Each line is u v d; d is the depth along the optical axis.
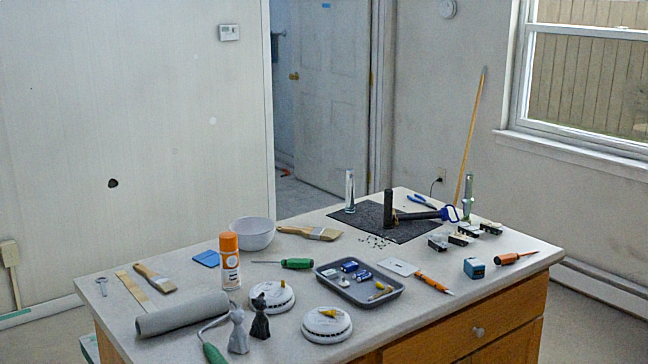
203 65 3.421
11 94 2.873
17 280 3.115
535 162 3.528
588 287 3.323
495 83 3.645
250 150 3.757
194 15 3.313
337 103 4.678
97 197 3.254
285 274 1.764
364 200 2.315
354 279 1.725
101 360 1.746
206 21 3.364
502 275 1.746
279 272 1.776
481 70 3.710
